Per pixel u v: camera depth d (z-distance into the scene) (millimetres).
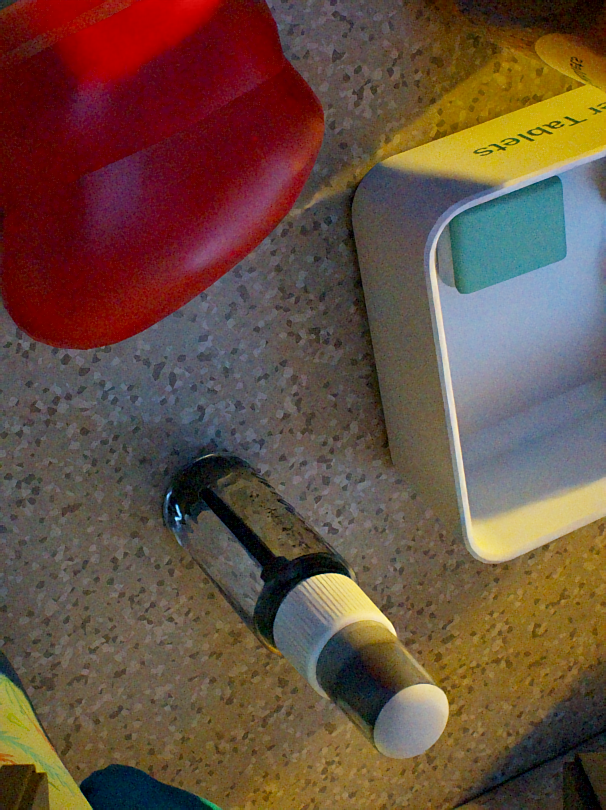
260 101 342
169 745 479
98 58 326
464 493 425
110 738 469
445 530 494
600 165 463
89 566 444
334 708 502
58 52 327
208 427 444
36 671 449
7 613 438
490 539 446
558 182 442
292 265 436
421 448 439
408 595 498
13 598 437
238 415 446
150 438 437
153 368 429
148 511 445
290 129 346
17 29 344
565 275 472
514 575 514
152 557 452
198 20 333
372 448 471
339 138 428
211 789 493
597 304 482
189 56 332
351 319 451
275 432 454
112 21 332
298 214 431
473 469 474
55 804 349
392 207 410
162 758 480
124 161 330
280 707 492
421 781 530
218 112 337
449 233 439
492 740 538
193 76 332
